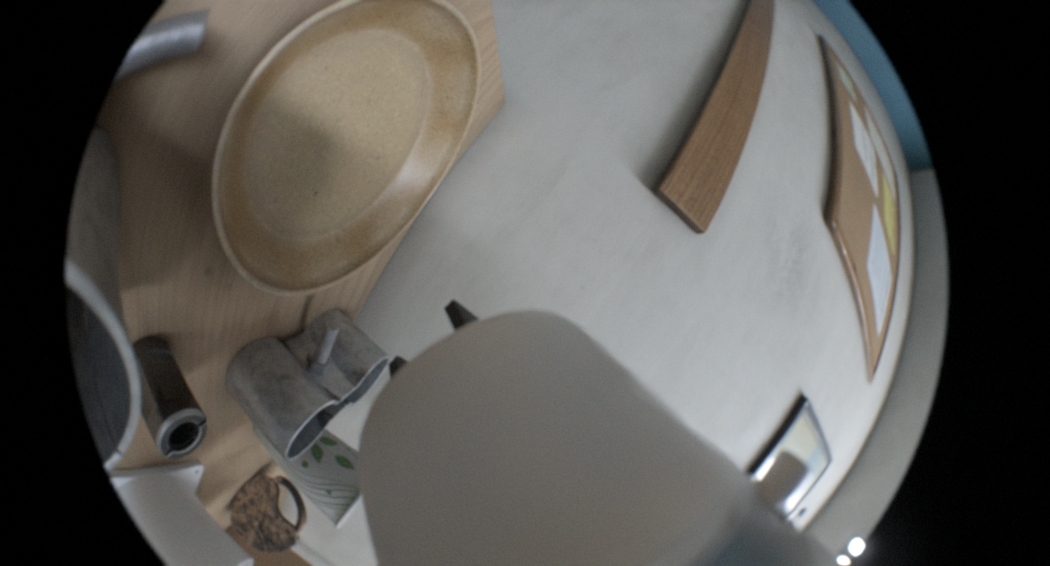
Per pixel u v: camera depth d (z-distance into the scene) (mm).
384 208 162
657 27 205
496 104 211
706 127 198
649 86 216
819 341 216
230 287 83
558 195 232
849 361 207
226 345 91
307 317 164
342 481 146
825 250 206
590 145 226
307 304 156
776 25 165
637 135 222
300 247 112
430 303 246
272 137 64
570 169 229
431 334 248
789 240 214
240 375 99
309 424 140
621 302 235
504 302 241
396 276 246
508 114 229
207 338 76
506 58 224
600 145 226
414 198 172
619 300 235
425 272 244
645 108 219
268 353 117
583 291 236
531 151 230
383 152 131
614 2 206
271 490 160
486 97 188
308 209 106
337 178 113
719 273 225
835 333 211
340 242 141
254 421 97
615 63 216
